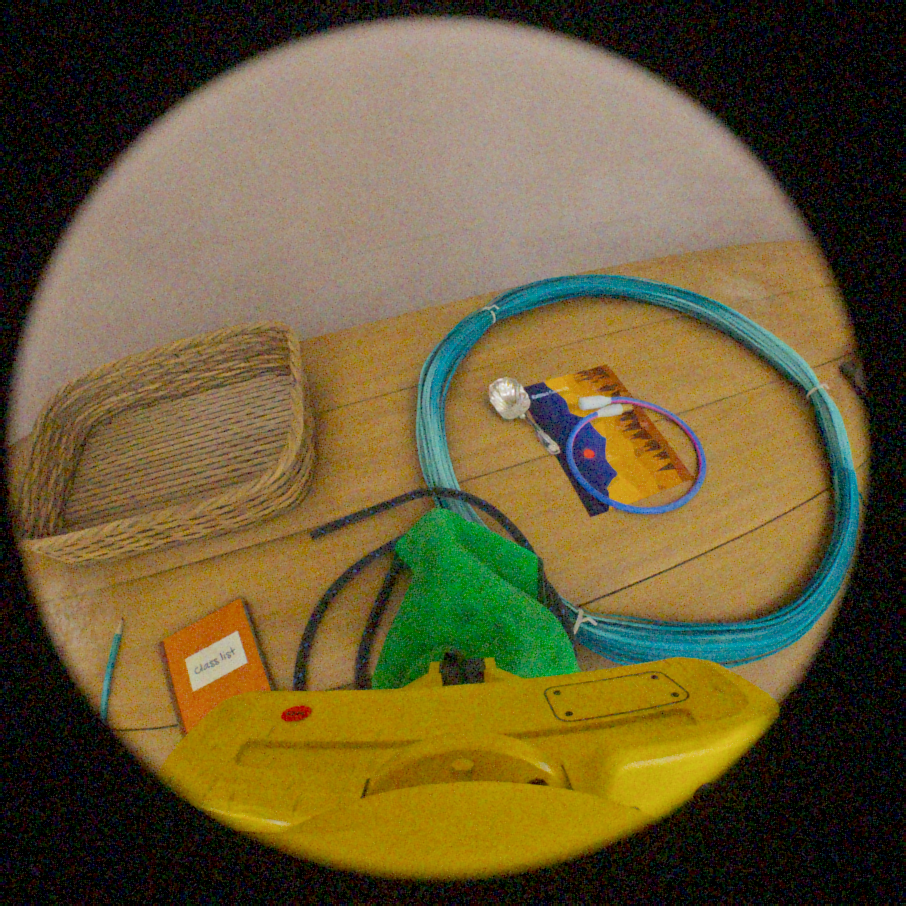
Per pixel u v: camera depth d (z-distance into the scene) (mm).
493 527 363
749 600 303
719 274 572
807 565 311
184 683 291
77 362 557
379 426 442
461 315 546
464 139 490
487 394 458
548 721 112
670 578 322
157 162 392
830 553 295
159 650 307
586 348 490
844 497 319
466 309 553
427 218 570
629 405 420
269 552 365
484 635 217
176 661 302
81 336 527
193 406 477
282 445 432
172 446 440
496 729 111
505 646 214
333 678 299
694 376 451
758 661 274
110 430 467
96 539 309
